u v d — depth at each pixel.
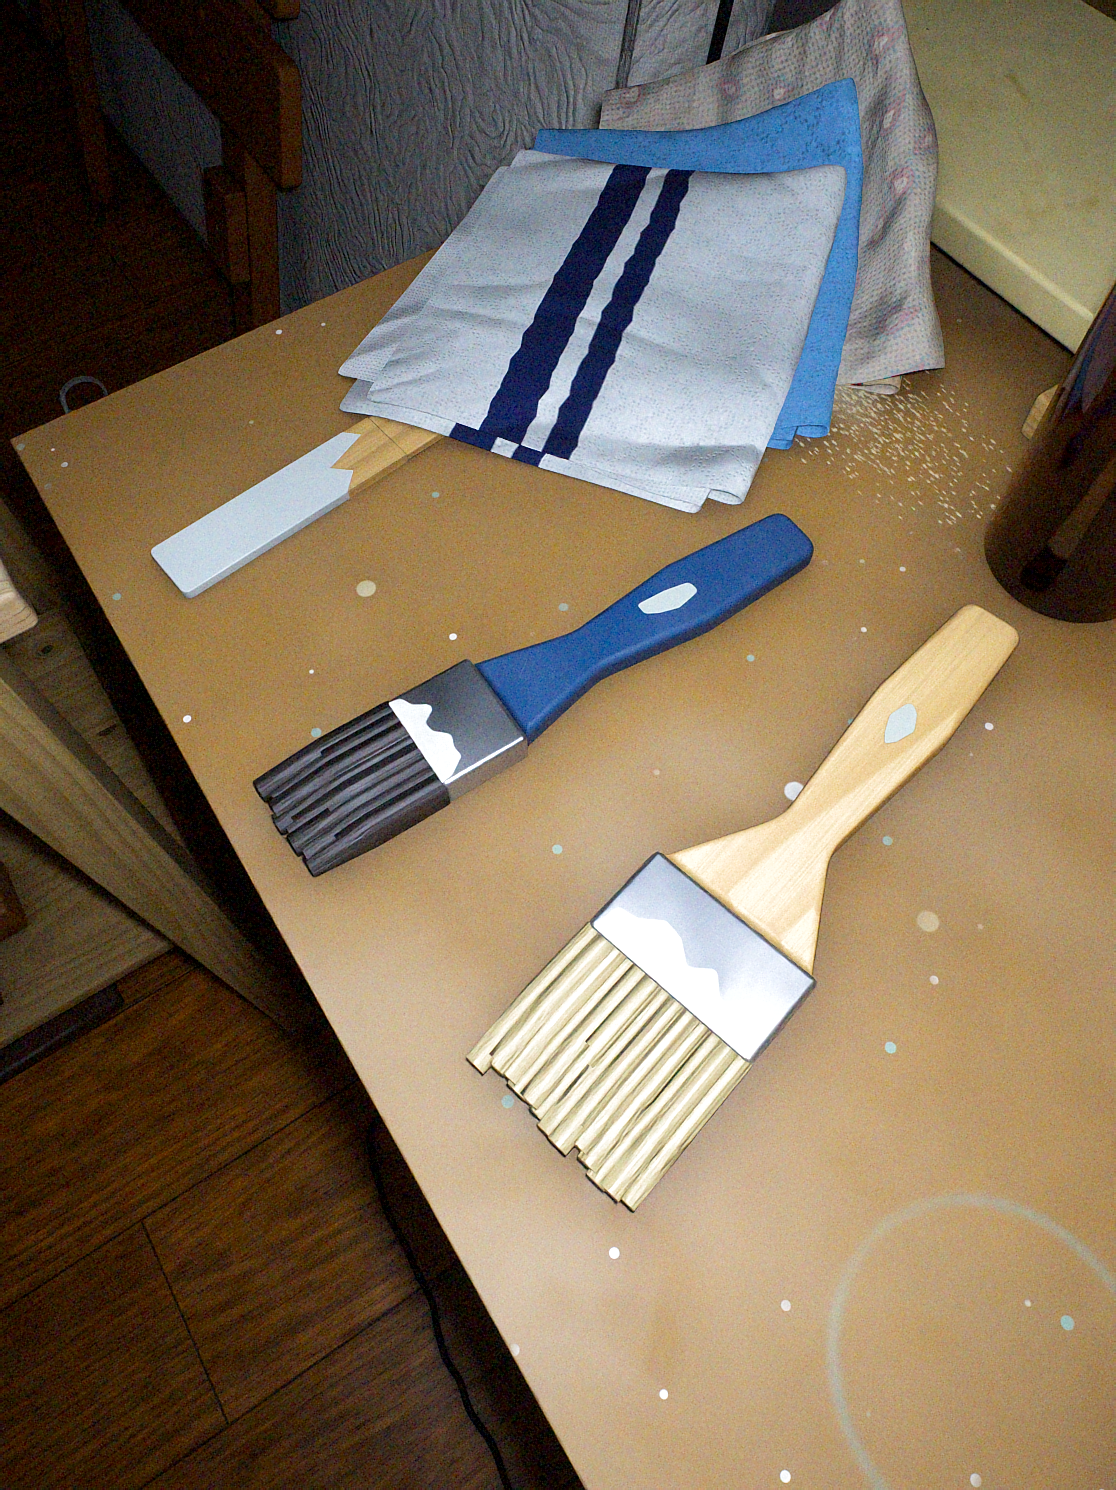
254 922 1.111
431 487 0.406
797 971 0.297
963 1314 0.272
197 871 0.758
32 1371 0.925
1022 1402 0.263
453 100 0.844
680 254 0.439
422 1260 0.957
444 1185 0.290
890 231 0.416
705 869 0.314
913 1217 0.283
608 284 0.432
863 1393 0.265
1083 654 0.363
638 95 0.497
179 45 1.080
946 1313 0.272
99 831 0.608
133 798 0.660
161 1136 1.013
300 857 0.336
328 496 0.400
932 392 0.421
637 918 0.306
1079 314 0.389
